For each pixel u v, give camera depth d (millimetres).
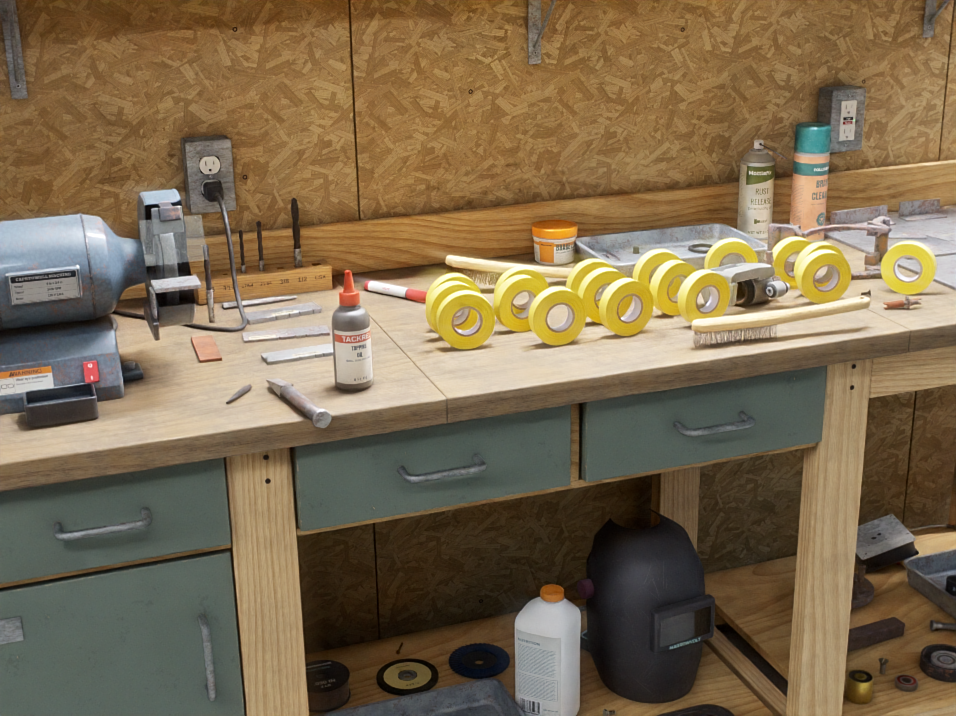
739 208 2569
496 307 2061
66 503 1734
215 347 2026
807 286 2173
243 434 1748
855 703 2405
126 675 1856
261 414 1787
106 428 1751
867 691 2395
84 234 1802
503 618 2698
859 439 2162
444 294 2028
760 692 2475
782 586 2798
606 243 2489
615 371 1915
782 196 2651
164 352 2024
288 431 1768
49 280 1776
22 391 1803
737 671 2547
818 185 2505
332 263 2381
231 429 1742
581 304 2013
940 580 2802
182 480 1778
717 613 2852
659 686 2397
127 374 1907
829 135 2485
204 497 1796
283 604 1904
